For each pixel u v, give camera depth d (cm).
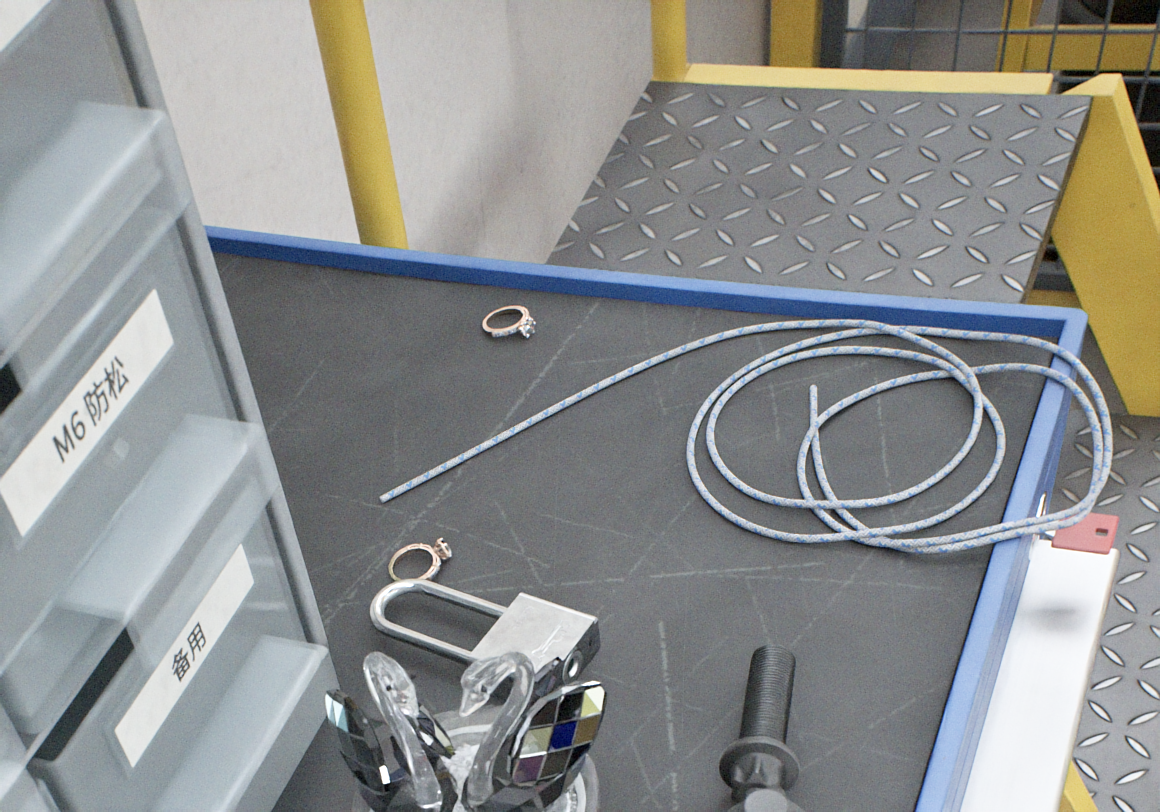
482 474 69.2
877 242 108.4
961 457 65.4
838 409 68.1
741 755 54.7
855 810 55.3
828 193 112.7
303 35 100.2
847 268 107.1
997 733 66.1
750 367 70.8
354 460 70.8
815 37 194.5
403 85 113.4
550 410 70.8
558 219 145.9
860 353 70.6
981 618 59.0
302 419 73.1
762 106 120.5
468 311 76.7
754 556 63.8
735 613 62.0
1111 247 122.5
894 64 264.9
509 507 67.6
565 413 71.0
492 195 131.2
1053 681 67.5
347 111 80.2
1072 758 111.1
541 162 139.5
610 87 151.5
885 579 62.1
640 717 59.3
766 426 68.6
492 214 131.9
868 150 115.1
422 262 78.4
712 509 65.9
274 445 72.2
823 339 71.4
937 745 55.6
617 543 65.3
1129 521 124.5
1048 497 74.4
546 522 66.7
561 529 66.3
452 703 60.9
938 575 61.8
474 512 67.7
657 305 75.0
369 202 83.6
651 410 70.3
